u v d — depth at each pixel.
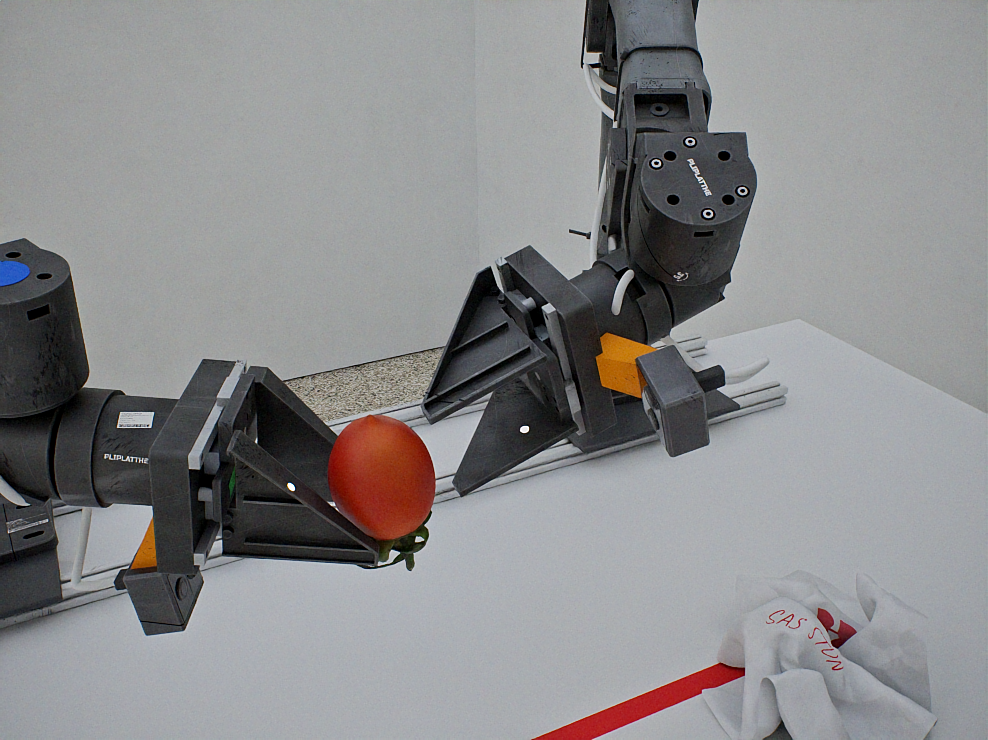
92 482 0.457
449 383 0.503
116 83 2.144
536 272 0.525
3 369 0.421
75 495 0.460
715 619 0.709
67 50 2.074
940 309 1.318
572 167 2.156
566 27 2.054
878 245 1.393
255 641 0.693
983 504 0.839
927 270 1.324
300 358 2.633
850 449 0.924
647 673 0.660
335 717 0.628
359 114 2.423
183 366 2.490
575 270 2.244
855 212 1.420
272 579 0.756
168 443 0.434
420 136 2.522
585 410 0.543
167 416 0.465
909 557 0.773
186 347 2.472
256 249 2.448
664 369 0.488
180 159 2.272
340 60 2.346
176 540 0.448
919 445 0.929
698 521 0.820
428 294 2.732
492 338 0.521
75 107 2.127
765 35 1.514
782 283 1.598
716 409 0.945
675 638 0.691
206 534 0.466
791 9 1.452
